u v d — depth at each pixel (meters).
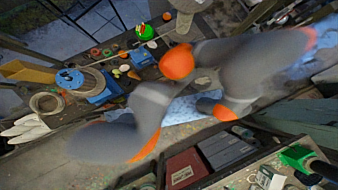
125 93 0.718
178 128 1.556
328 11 0.685
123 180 1.545
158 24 0.712
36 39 1.422
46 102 0.696
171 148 1.561
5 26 1.399
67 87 0.497
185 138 1.566
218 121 1.580
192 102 0.892
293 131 1.140
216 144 1.139
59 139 1.483
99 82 0.592
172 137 1.556
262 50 0.171
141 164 1.549
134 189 1.217
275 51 0.165
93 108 0.712
